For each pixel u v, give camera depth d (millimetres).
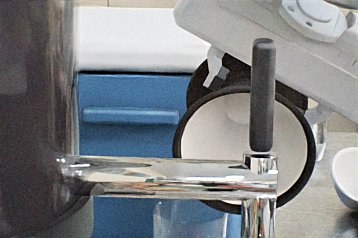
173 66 923
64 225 439
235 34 726
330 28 703
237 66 794
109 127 942
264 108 447
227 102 809
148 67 926
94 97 936
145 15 1156
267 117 449
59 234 437
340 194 1068
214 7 719
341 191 1056
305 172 720
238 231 963
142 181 459
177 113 924
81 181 461
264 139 451
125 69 929
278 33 718
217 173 457
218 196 460
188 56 919
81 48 926
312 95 737
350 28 699
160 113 921
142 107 935
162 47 922
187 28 737
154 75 932
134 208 961
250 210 462
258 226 462
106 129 943
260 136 451
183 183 458
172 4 1798
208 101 701
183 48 920
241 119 814
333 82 725
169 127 938
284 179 743
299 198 1137
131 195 465
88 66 930
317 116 756
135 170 460
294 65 726
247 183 456
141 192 461
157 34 988
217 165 460
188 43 927
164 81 927
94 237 972
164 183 458
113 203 962
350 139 1429
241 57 737
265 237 465
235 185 456
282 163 753
